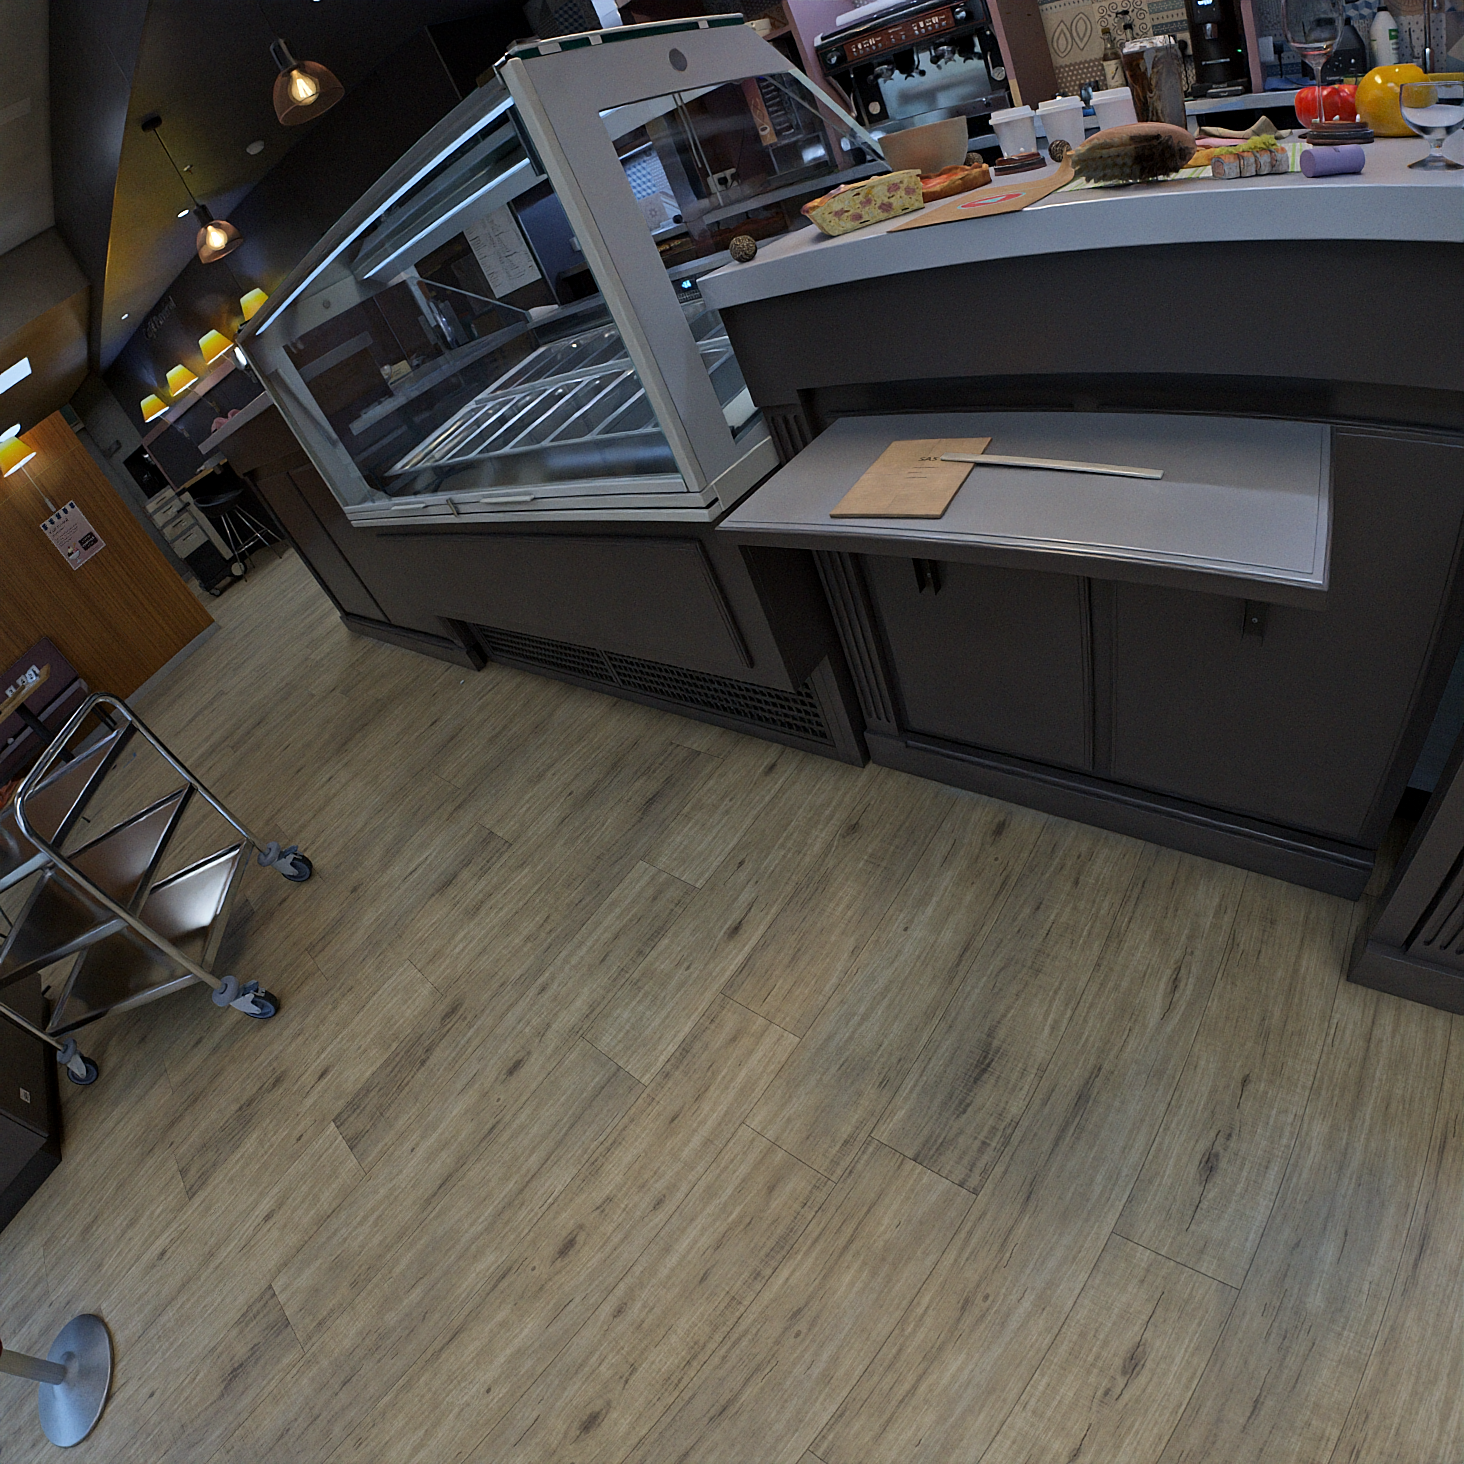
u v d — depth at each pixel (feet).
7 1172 4.492
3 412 15.926
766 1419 2.419
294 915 6.361
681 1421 2.505
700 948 4.511
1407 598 2.026
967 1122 3.136
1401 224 1.258
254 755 9.555
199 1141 4.640
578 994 4.576
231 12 5.343
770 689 5.166
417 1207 3.748
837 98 7.392
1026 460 2.222
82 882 4.203
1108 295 2.062
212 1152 4.520
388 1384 2.934
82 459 13.162
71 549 13.472
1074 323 2.214
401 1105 4.357
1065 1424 2.006
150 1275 3.791
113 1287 3.768
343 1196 3.941
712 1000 4.198
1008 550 1.970
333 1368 3.058
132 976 5.393
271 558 20.490
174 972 5.187
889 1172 3.101
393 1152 4.095
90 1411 2.958
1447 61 3.760
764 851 4.906
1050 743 3.901
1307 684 2.563
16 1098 4.764
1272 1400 1.729
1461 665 2.393
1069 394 2.524
